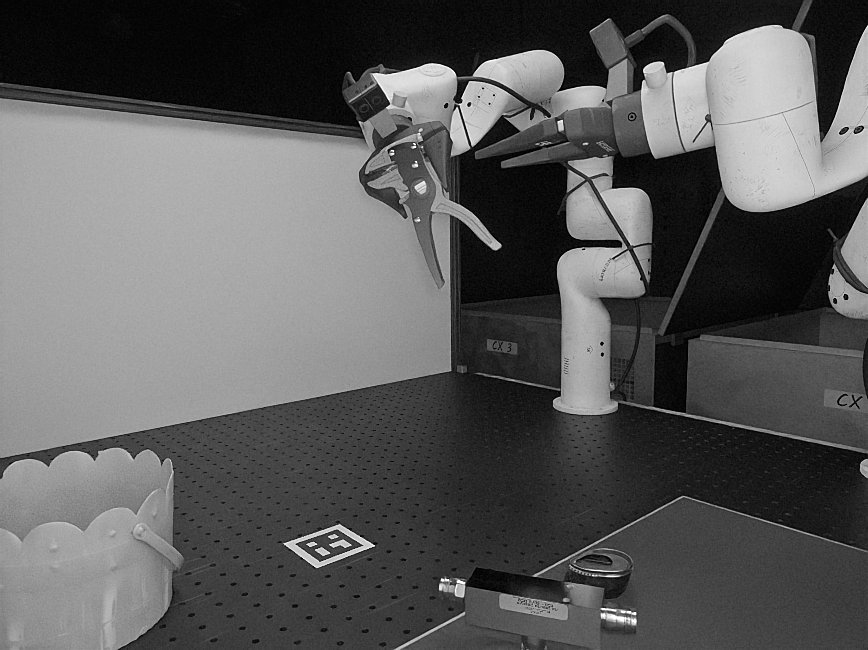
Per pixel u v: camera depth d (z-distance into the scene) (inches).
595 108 23.93
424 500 32.83
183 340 47.27
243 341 50.35
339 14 563.84
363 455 39.91
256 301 50.78
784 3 299.10
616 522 29.95
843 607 22.69
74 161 41.67
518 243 124.42
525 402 52.31
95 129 42.31
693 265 75.11
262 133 49.92
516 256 125.95
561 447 40.86
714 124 20.71
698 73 22.70
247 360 50.71
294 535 29.12
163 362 46.46
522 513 31.09
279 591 24.45
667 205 276.93
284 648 21.01
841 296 33.37
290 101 639.86
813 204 89.00
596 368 48.35
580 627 19.08
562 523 29.93
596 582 23.18
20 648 19.65
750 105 19.27
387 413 49.60
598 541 27.91
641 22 353.10
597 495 33.14
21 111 39.56
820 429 65.81
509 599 19.74
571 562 23.96
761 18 307.14
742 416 71.68
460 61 459.06
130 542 20.78
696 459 38.28
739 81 19.17
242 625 22.31
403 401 53.25
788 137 19.32
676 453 39.40
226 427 46.47
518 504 32.16
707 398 74.53
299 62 620.46
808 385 66.27
